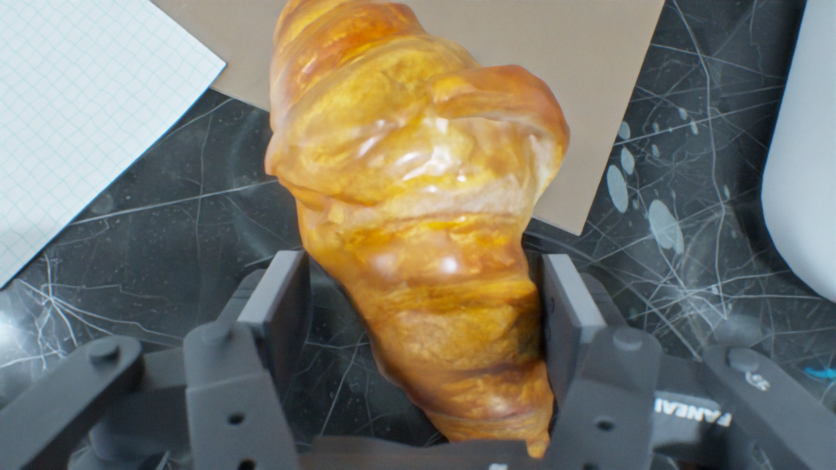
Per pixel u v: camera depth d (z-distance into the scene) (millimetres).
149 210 168
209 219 167
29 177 170
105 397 87
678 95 180
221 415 74
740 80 181
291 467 66
